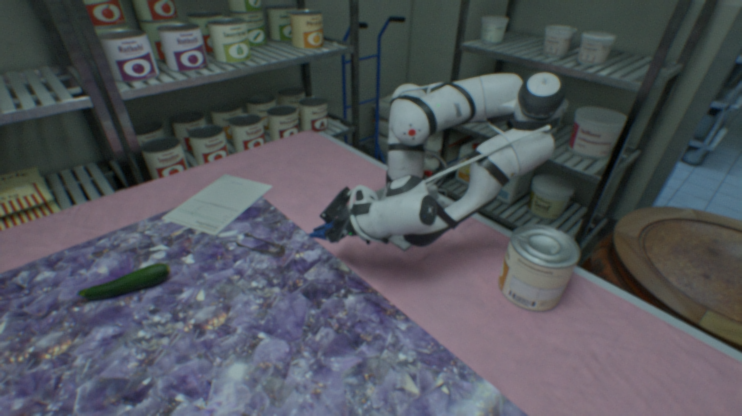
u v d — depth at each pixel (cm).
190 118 186.3
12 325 86.3
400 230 82.6
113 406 71.9
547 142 87.3
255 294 94.7
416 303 93.5
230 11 178.7
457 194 245.8
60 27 114.9
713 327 125.0
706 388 77.1
